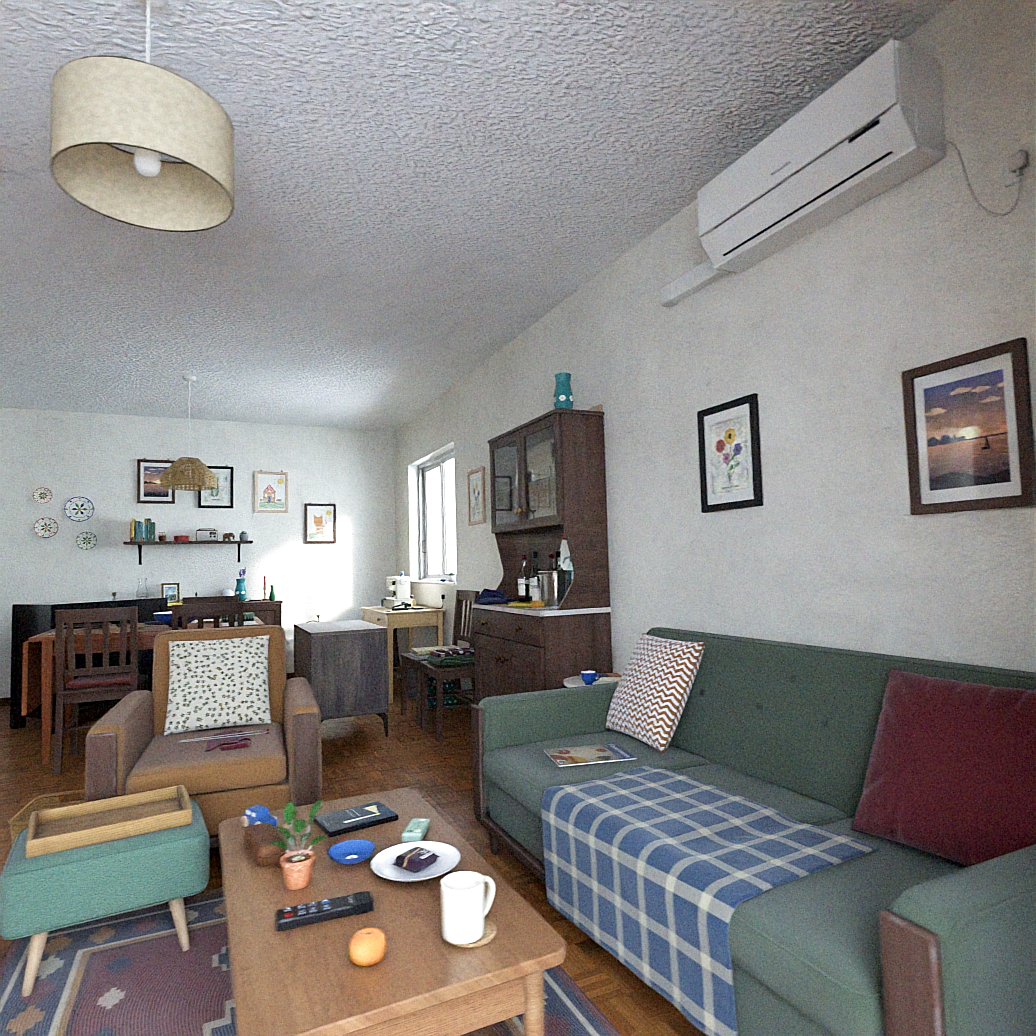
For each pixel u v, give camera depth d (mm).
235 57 1971
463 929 1197
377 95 2145
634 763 2263
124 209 1830
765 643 2263
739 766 2258
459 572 5475
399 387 5635
